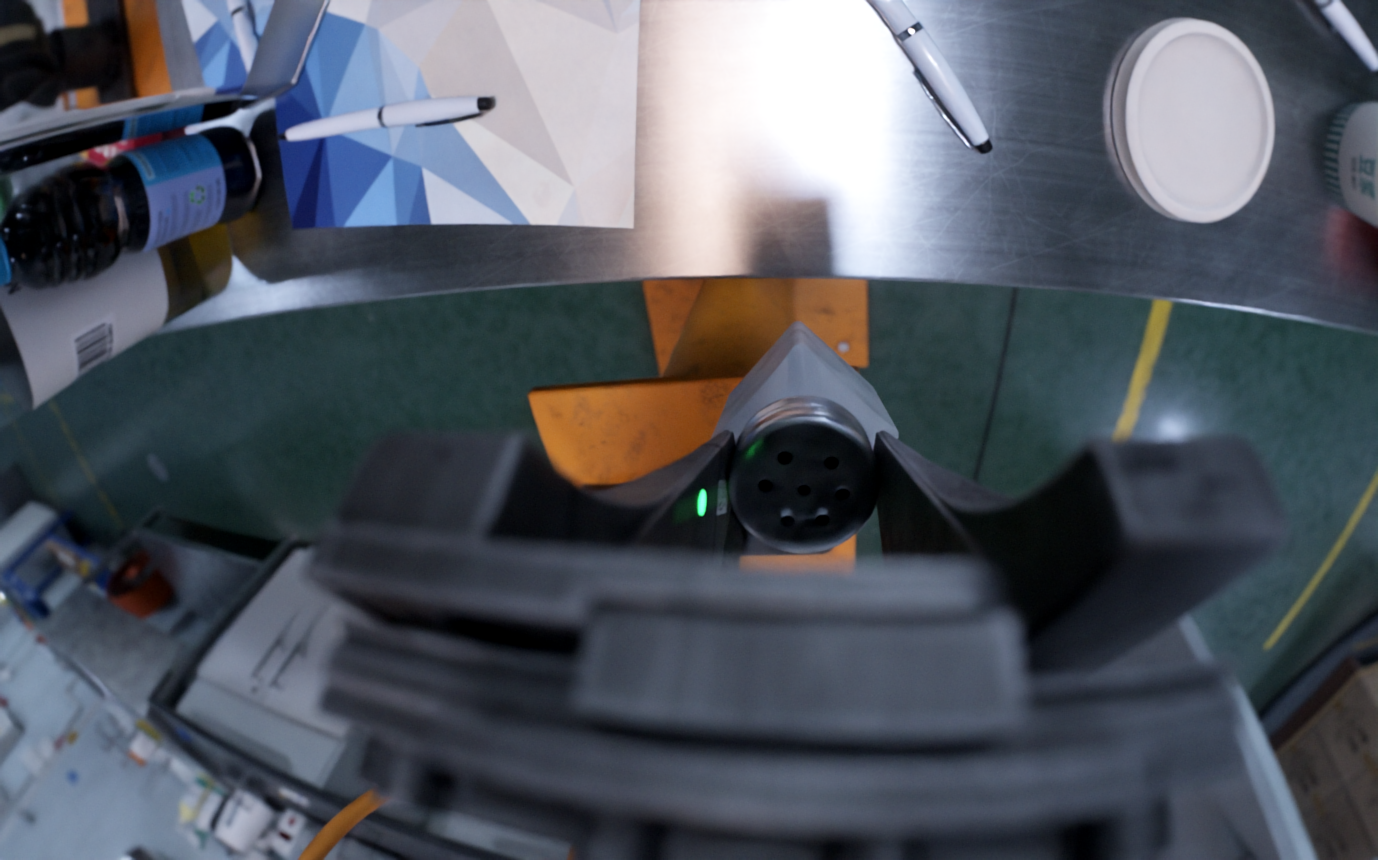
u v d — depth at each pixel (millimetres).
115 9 87
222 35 141
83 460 1947
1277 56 133
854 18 177
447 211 242
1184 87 152
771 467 136
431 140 223
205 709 1104
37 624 1172
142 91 122
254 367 1350
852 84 191
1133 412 1050
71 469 2056
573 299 1116
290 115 219
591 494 63
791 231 228
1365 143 117
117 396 1573
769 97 199
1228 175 166
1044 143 188
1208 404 1000
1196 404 1007
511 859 815
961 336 1036
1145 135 169
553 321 1149
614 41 193
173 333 1335
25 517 2241
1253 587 1272
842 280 1005
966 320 1017
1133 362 991
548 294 1117
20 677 1466
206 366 1384
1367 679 1184
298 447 1495
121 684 1057
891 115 196
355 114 209
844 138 204
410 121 210
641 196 229
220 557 1634
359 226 251
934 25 173
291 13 171
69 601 1317
